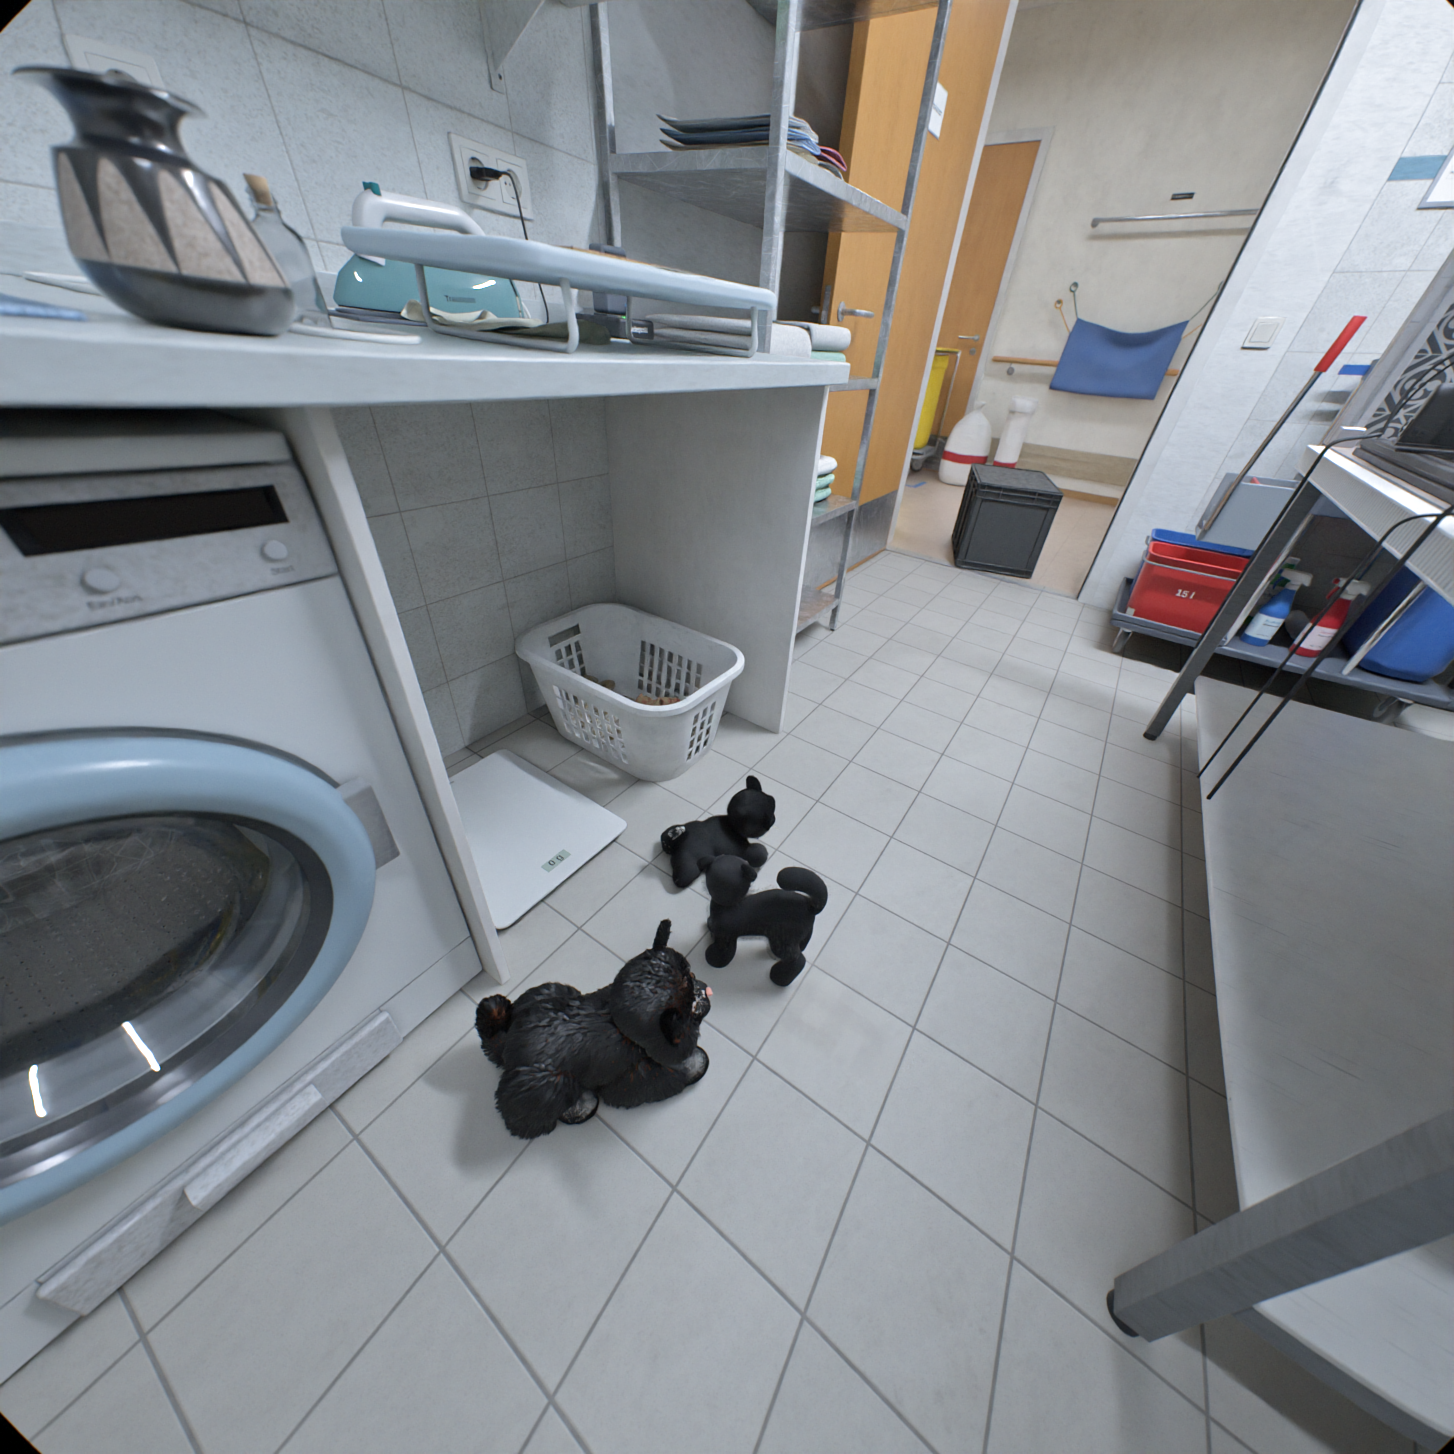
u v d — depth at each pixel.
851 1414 0.621
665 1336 0.652
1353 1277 0.573
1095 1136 0.846
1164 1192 0.801
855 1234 0.733
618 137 1.227
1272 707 1.498
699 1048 0.859
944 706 1.812
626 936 1.055
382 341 0.523
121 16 0.695
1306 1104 0.695
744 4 1.379
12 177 0.675
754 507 1.325
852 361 2.000
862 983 1.013
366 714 0.627
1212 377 2.120
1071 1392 0.649
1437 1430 0.502
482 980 0.965
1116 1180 0.806
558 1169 0.763
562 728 1.499
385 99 0.902
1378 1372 0.523
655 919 1.090
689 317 1.309
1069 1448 0.620
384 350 0.468
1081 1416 0.637
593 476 1.486
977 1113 0.856
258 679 0.530
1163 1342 0.688
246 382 0.394
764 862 1.192
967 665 2.057
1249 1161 0.640
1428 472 0.831
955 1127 0.838
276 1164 0.754
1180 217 3.649
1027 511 2.730
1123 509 2.430
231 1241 0.698
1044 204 4.012
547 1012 0.790
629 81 1.209
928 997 1.001
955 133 2.020
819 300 2.062
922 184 1.956
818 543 2.328
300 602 0.535
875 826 1.343
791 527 1.295
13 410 0.440
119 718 0.466
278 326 0.442
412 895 0.776
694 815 1.328
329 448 0.477
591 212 1.224
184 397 0.374
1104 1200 0.786
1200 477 2.256
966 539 2.874
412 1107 0.810
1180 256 3.779
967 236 4.288
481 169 1.003
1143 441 4.264
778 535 1.323
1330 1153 0.656
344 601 0.566
